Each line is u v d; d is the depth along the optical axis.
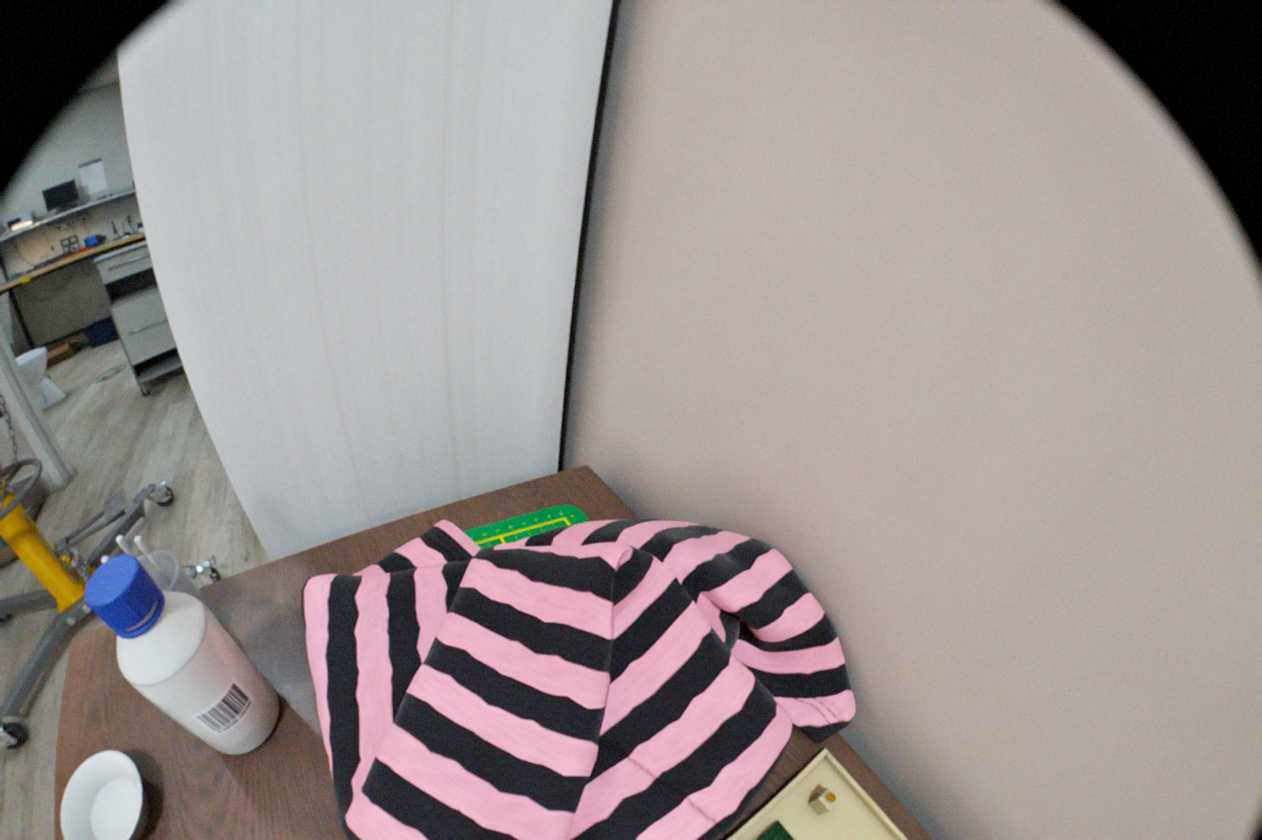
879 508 0.199
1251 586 0.064
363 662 0.201
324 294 0.219
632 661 0.208
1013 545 0.146
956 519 0.166
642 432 0.342
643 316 0.294
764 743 0.185
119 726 0.159
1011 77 0.073
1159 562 0.095
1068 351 0.106
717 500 0.297
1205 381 0.067
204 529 1.232
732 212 0.203
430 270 0.248
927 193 0.123
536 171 0.236
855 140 0.134
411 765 0.161
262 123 0.132
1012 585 0.150
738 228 0.204
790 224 0.180
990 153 0.096
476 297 0.279
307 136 0.151
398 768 0.159
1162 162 0.050
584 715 0.185
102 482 1.292
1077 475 0.117
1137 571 0.103
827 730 0.226
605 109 0.237
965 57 0.081
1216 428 0.068
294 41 0.110
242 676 0.163
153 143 0.104
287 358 0.230
